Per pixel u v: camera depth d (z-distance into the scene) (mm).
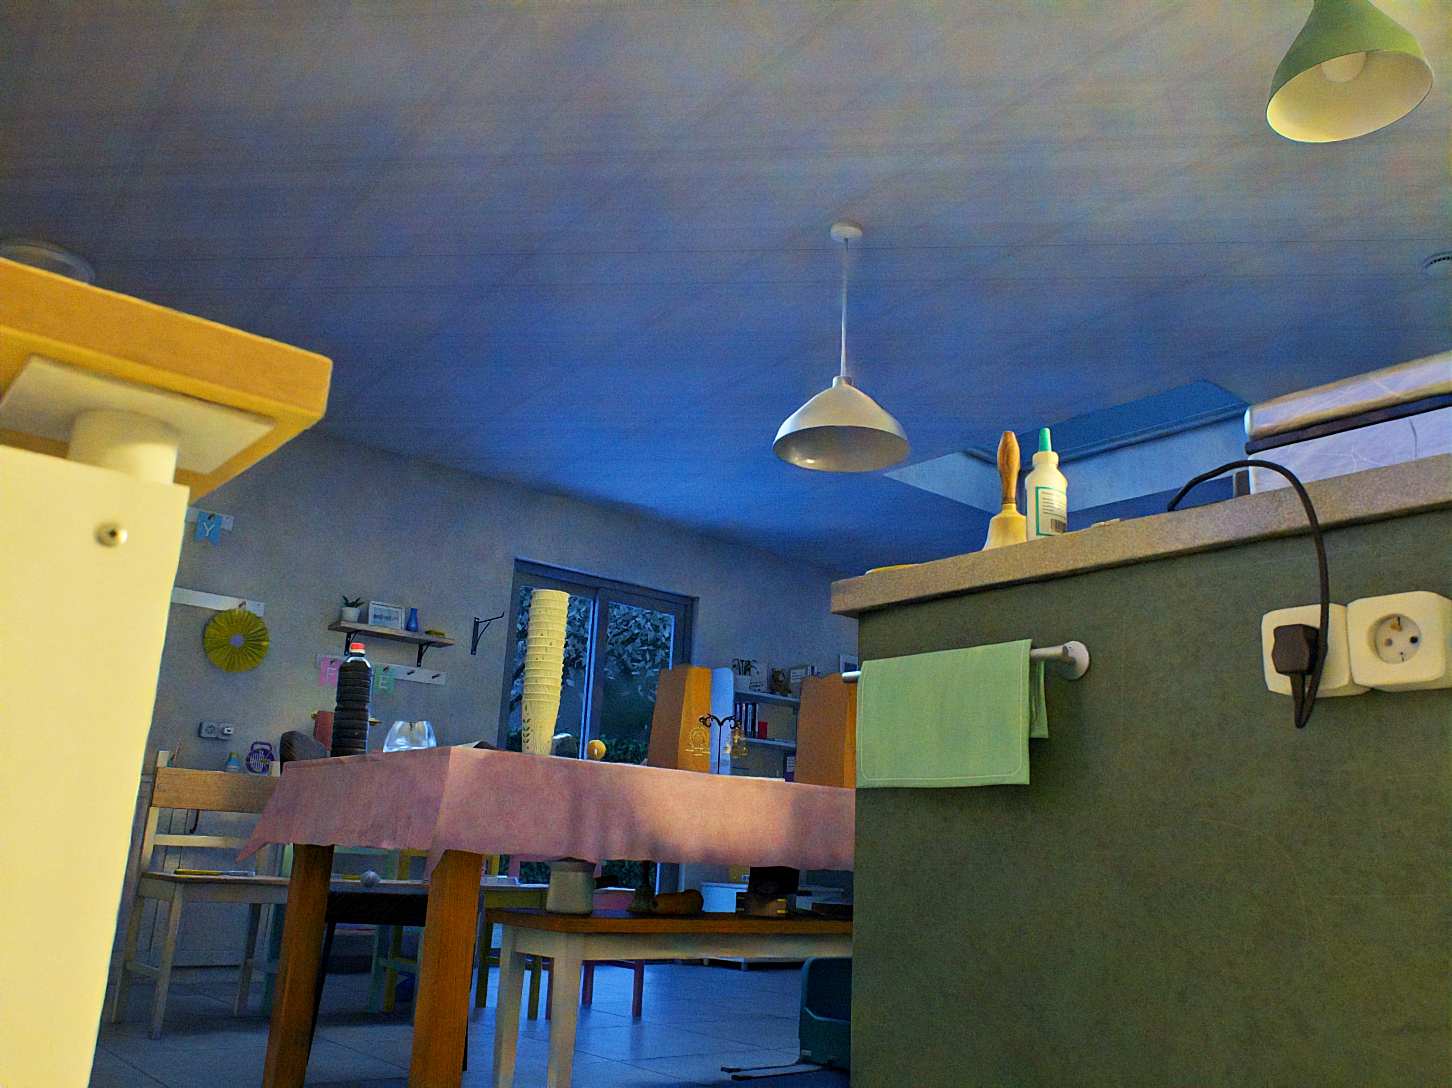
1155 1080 1047
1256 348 4492
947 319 4379
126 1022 3703
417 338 4762
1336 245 3752
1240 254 3833
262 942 4953
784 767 7469
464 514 6351
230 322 4699
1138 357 4617
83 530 447
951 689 1233
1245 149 3288
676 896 2630
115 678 445
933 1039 1239
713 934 2581
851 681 1363
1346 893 956
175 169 3642
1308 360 4571
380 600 5963
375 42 3024
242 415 479
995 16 2827
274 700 5543
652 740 2935
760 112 3229
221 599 5450
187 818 4842
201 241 4073
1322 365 4609
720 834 2517
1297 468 1106
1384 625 948
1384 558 986
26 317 420
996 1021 1184
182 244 4100
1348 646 953
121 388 452
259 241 4054
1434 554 957
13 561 430
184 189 3752
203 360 457
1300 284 4003
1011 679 1178
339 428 5832
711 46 2978
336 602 5815
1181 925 1057
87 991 422
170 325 452
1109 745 1149
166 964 3475
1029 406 5147
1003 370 4795
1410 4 2725
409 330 4692
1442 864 908
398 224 3900
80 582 443
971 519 6816
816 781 2869
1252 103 3094
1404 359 4523
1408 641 931
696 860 2453
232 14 2947
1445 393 1024
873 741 1306
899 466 5987
